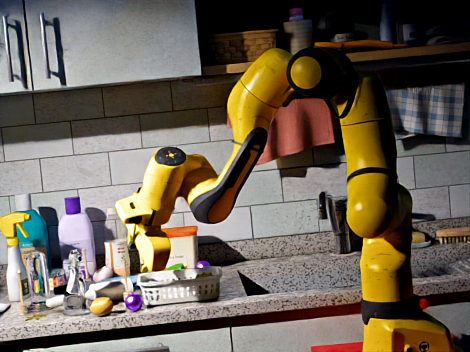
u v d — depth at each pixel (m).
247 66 2.659
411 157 2.944
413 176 2.949
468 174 2.959
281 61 2.152
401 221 2.106
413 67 2.924
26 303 2.583
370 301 2.128
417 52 2.687
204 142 2.902
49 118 2.863
